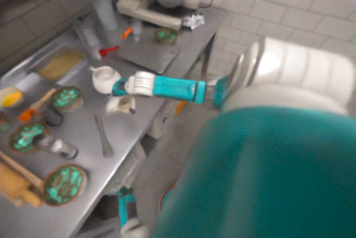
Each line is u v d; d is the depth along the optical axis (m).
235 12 1.054
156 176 1.393
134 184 1.360
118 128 0.628
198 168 0.080
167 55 0.808
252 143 0.063
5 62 0.684
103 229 0.782
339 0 0.794
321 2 0.829
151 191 1.334
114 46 0.877
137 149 0.773
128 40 0.903
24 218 0.478
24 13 0.671
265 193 0.051
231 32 1.170
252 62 0.124
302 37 0.988
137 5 0.959
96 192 0.514
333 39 0.925
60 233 0.460
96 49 0.864
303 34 0.974
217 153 0.072
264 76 0.117
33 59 0.756
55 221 0.475
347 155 0.052
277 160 0.055
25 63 0.735
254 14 1.012
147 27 0.966
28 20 0.693
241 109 0.079
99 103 0.687
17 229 0.465
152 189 1.341
